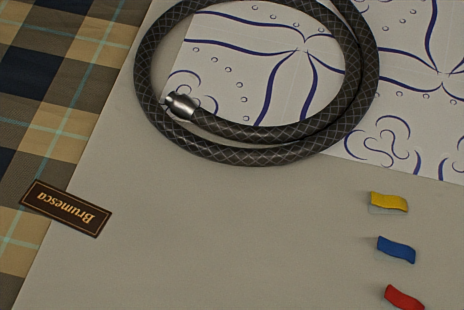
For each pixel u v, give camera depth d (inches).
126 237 21.10
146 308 19.97
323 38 25.26
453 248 21.12
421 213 21.71
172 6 25.95
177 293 20.22
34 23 25.31
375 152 22.80
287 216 21.57
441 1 26.31
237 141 22.95
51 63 24.38
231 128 22.50
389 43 25.20
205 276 20.50
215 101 23.72
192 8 25.40
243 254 20.89
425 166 22.56
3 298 19.96
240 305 20.07
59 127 23.01
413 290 20.41
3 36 24.97
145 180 22.12
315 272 20.64
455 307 20.17
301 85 24.14
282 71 24.44
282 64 24.60
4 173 22.08
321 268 20.71
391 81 24.31
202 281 20.42
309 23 25.61
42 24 25.30
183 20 25.61
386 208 21.43
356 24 25.01
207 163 22.49
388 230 21.39
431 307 20.15
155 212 21.55
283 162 22.24
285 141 22.63
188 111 22.78
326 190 22.07
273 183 22.16
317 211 21.68
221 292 20.26
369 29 24.89
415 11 26.02
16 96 23.63
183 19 25.63
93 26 25.29
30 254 20.67
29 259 20.59
